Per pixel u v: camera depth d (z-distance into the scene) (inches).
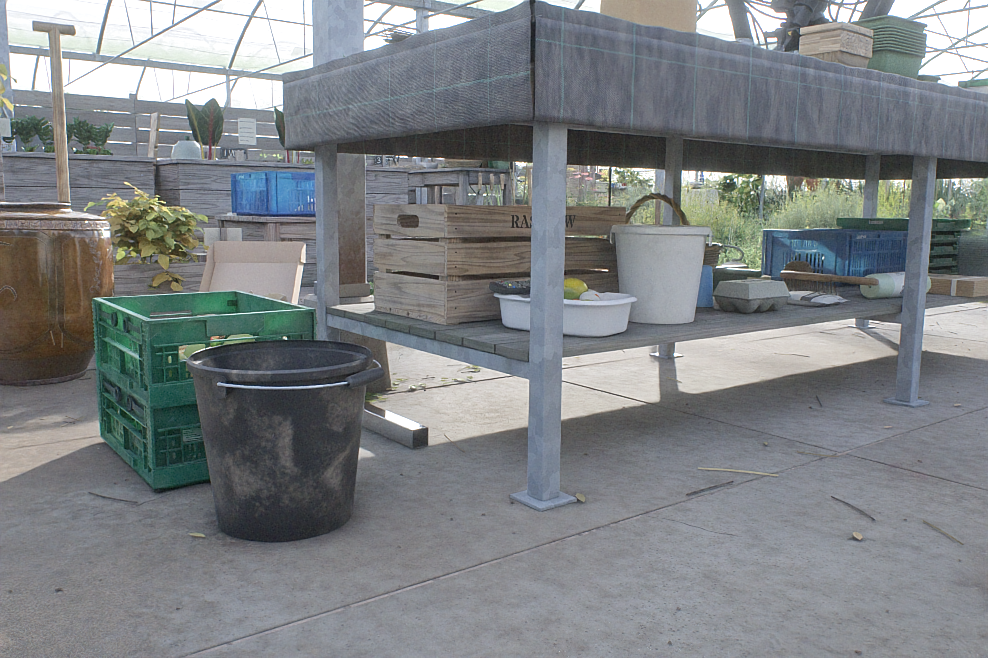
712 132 57.67
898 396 83.34
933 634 37.85
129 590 41.33
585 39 49.78
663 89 54.28
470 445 67.03
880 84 70.08
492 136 90.14
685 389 88.64
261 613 39.14
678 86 55.12
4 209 85.21
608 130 96.82
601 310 59.09
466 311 66.29
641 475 59.95
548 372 52.74
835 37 69.39
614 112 51.90
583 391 87.16
